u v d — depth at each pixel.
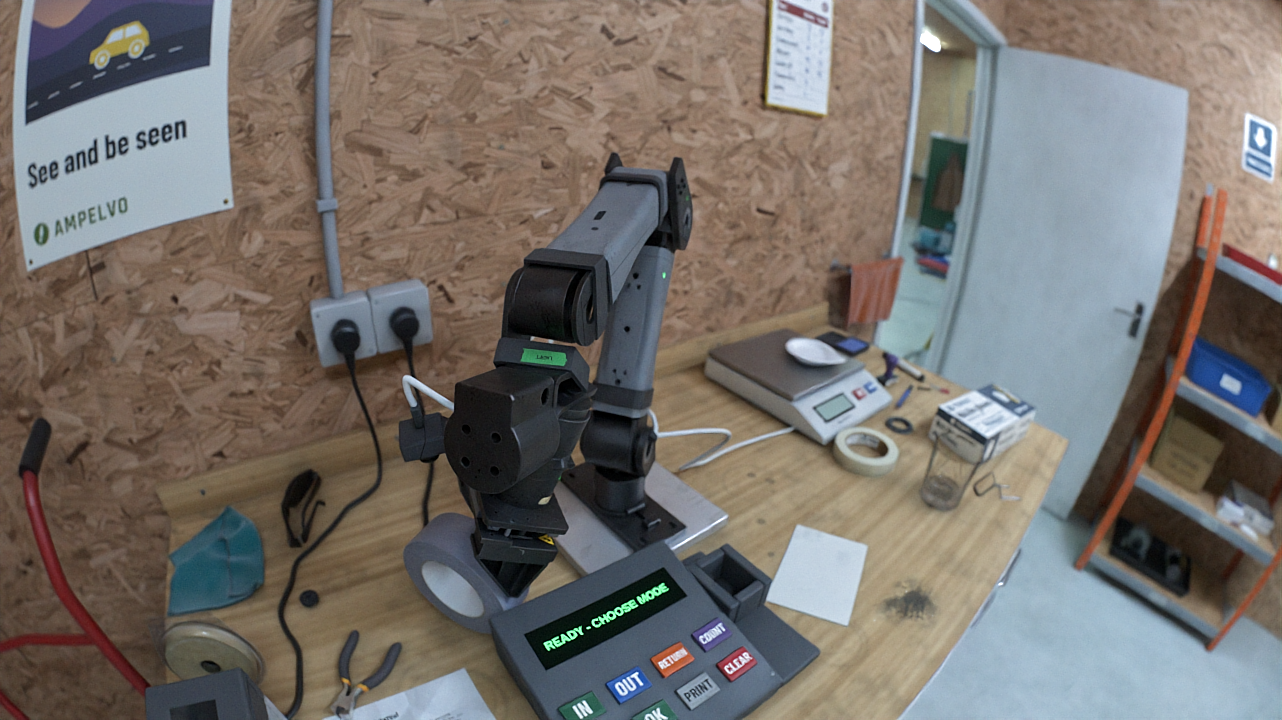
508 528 0.388
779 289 1.230
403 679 0.427
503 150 0.712
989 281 2.026
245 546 0.528
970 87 8.241
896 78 1.231
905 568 0.598
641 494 0.658
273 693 0.366
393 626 0.486
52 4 0.194
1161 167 1.191
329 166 0.553
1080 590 1.442
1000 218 1.905
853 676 0.457
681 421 0.915
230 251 0.522
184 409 0.537
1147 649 1.074
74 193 0.336
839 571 0.599
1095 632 1.238
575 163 0.792
